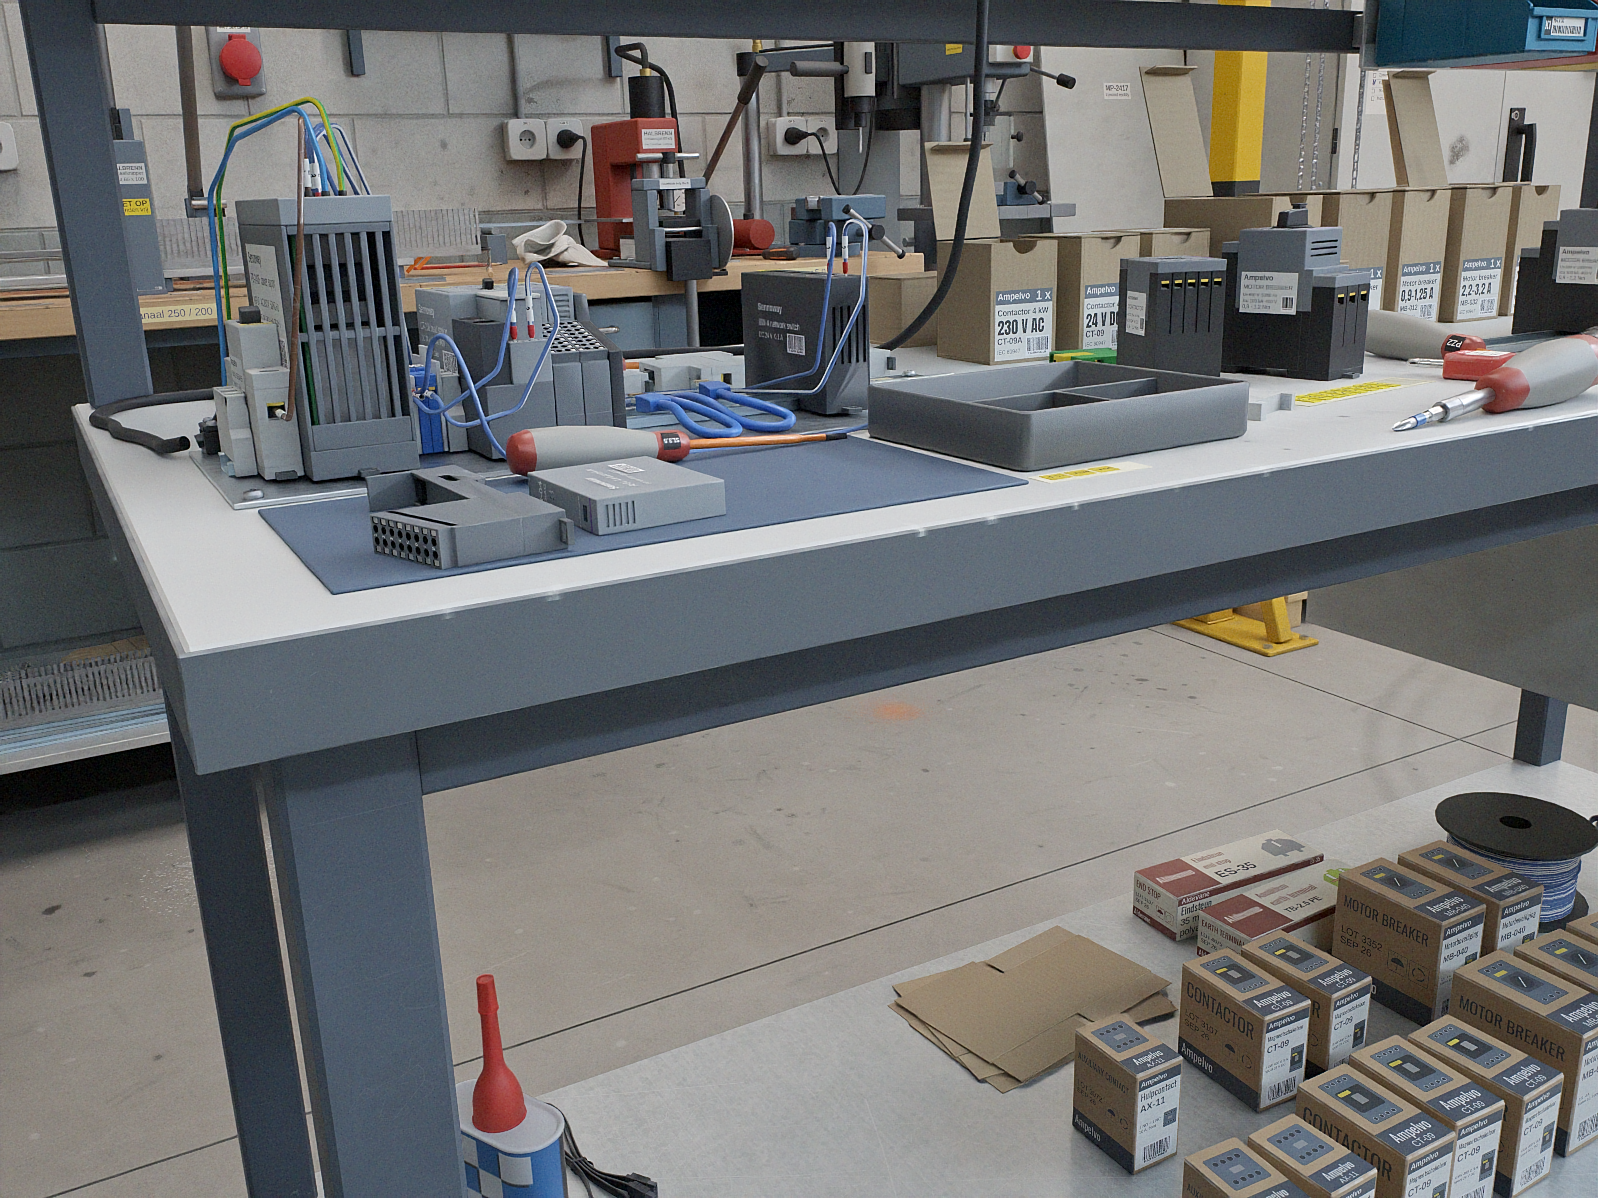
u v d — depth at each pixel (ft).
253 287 2.294
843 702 9.441
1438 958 4.184
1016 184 9.799
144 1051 5.778
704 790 8.123
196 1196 4.918
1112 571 1.949
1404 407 2.536
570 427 2.096
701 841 7.485
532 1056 5.657
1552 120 12.117
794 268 8.492
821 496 1.930
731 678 1.862
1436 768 8.093
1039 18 4.013
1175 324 2.802
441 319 2.359
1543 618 4.341
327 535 1.797
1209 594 2.275
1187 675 9.737
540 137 9.751
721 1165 3.774
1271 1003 3.887
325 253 2.172
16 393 8.681
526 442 2.050
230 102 8.886
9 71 8.274
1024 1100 4.000
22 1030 5.955
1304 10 4.499
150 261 7.203
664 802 7.980
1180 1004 4.137
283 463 2.133
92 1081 5.589
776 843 7.434
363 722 1.471
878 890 6.901
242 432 2.162
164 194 8.826
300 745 1.444
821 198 8.618
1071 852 7.226
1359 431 2.316
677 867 7.205
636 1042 5.728
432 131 9.532
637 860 7.295
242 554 1.740
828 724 9.062
